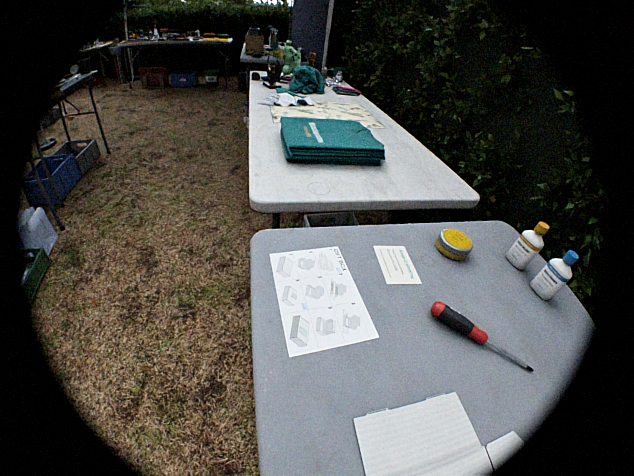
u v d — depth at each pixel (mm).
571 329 450
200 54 4629
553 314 478
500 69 888
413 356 392
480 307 477
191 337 1101
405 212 1591
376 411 325
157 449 768
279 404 323
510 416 326
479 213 1083
